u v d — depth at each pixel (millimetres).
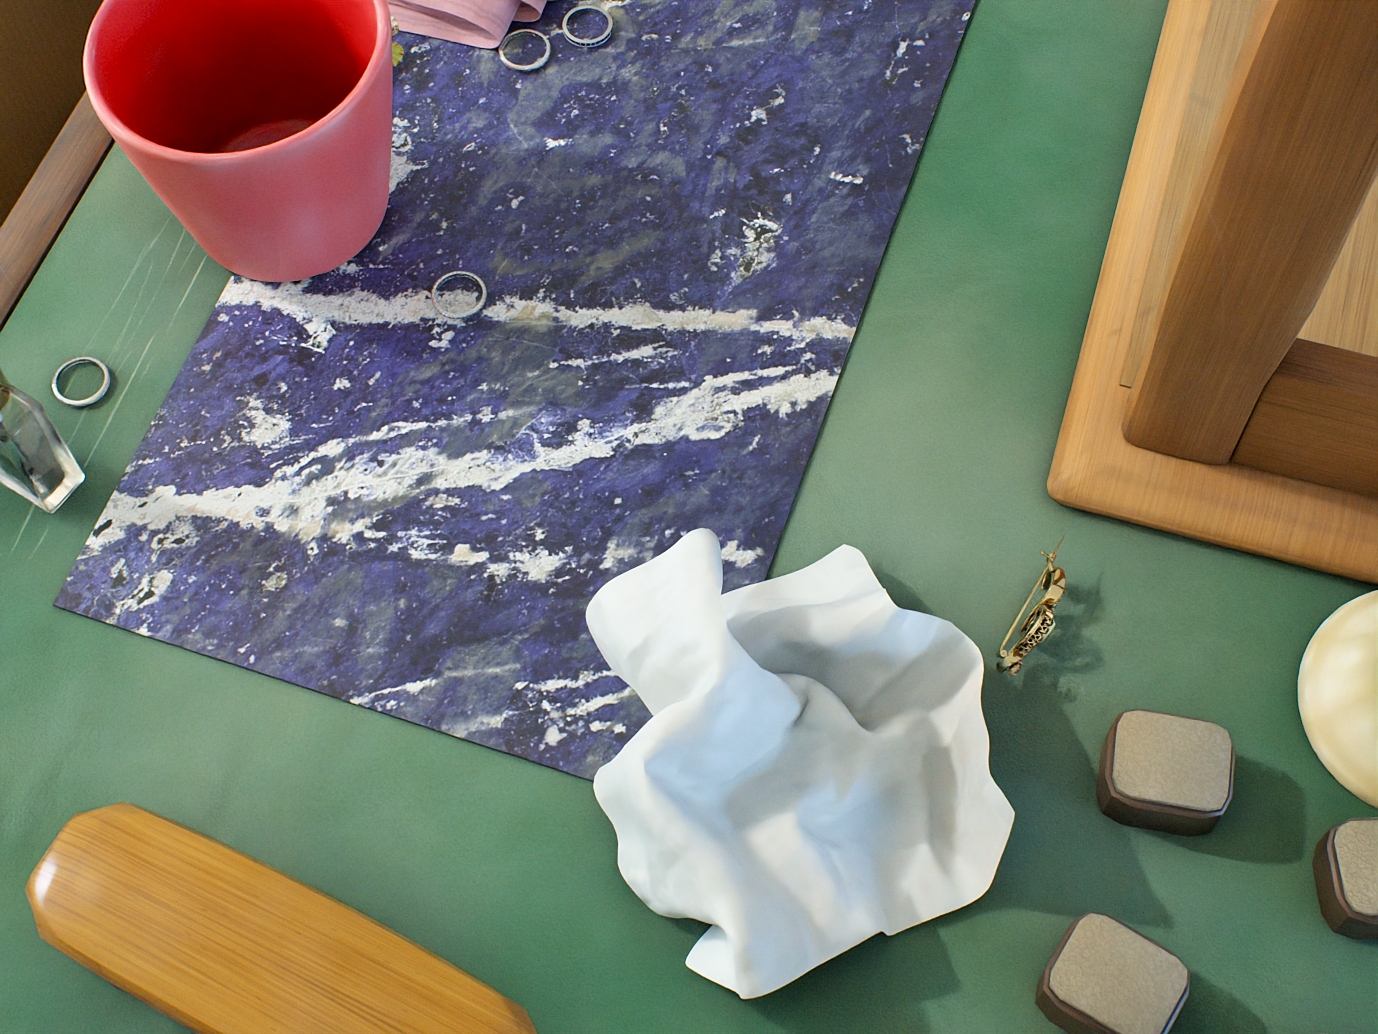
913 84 792
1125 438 692
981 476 709
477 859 645
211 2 727
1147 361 651
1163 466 689
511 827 650
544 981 626
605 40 805
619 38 806
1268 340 611
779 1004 621
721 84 794
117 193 776
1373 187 743
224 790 658
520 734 664
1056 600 674
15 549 702
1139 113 785
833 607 646
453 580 692
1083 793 652
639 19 811
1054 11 811
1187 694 668
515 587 690
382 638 682
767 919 592
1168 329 623
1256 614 682
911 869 633
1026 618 680
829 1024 618
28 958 633
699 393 726
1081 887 637
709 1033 618
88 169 780
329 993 576
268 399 728
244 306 748
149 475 714
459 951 631
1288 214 555
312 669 677
